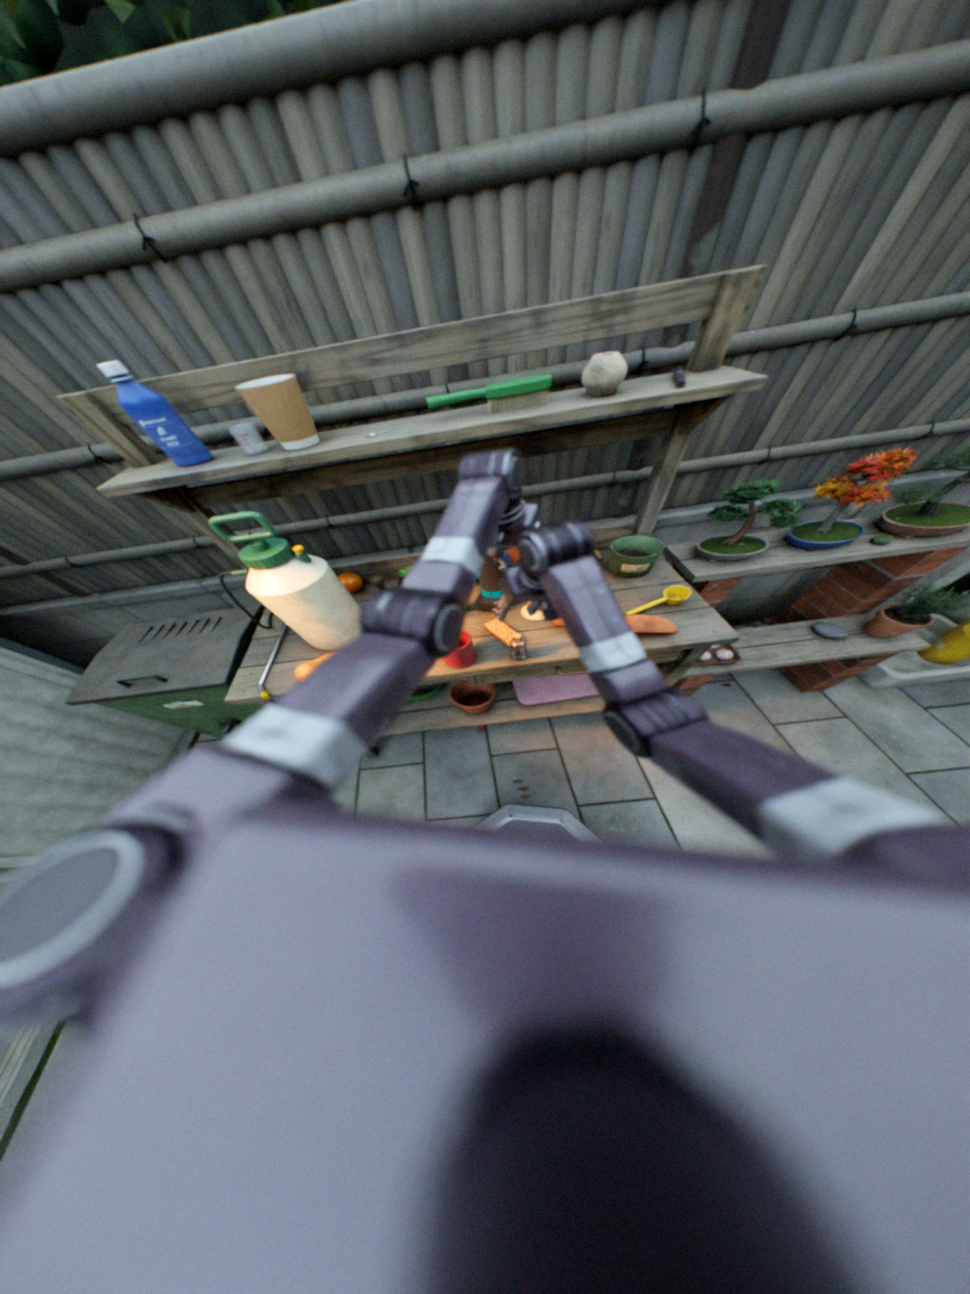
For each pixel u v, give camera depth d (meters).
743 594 1.599
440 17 0.427
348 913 0.100
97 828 0.181
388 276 0.629
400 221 0.575
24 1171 0.076
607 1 0.429
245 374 0.599
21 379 0.714
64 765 1.274
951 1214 0.060
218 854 0.116
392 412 0.818
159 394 0.572
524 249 0.615
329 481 0.778
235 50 0.435
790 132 0.529
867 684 1.471
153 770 1.588
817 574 1.510
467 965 0.089
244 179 0.528
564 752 1.450
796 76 0.487
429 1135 0.072
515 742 1.510
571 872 0.100
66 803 1.260
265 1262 0.065
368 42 0.438
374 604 0.342
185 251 0.580
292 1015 0.087
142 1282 0.065
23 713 1.196
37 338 0.661
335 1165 0.071
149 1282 0.065
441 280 0.638
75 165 0.504
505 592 0.530
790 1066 0.072
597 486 1.041
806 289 0.695
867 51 0.480
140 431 0.817
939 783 1.199
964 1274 0.056
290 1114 0.077
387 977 0.090
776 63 0.481
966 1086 0.068
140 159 0.506
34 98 0.452
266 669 0.873
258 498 0.800
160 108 0.466
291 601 0.714
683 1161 0.051
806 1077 0.071
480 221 0.581
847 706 1.425
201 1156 0.074
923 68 0.485
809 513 1.191
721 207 0.586
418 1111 0.075
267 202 0.539
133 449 0.674
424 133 0.504
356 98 0.476
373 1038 0.083
